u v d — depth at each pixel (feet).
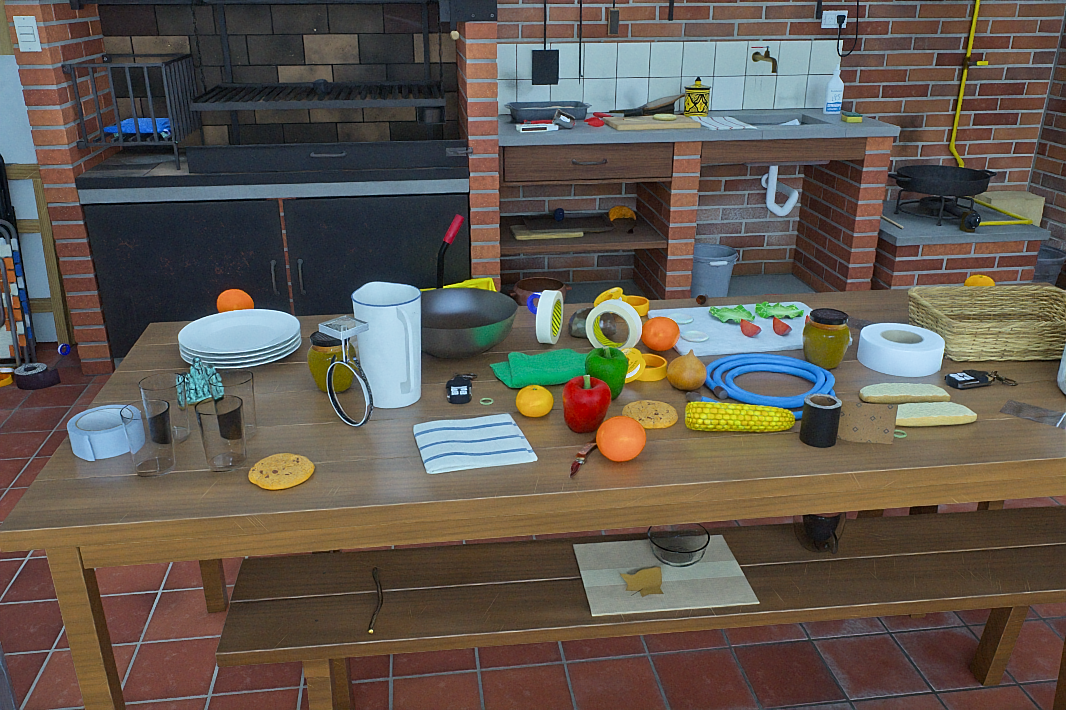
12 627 7.224
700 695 6.507
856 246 13.035
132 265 11.394
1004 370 5.785
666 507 4.715
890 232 12.947
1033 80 14.409
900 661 6.828
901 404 5.323
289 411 5.263
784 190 13.693
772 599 5.193
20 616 7.350
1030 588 5.281
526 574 5.420
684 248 12.711
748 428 4.955
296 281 11.743
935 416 5.019
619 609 5.093
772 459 4.713
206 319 6.213
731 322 6.517
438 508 4.361
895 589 5.275
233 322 6.244
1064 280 14.371
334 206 11.430
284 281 11.723
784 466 4.645
